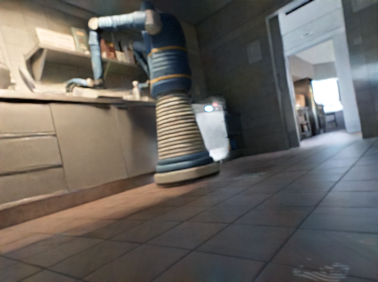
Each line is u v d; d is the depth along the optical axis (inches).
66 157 78.02
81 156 81.54
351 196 35.48
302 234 25.44
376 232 23.42
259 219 32.13
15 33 94.63
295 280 17.97
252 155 168.35
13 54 92.99
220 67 175.88
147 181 105.15
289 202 37.51
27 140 71.04
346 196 35.86
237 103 171.25
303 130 305.02
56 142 76.50
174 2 153.64
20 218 70.52
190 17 173.00
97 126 87.31
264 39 155.00
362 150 84.56
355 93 131.03
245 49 163.09
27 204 72.07
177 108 83.58
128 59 118.54
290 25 220.60
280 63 155.92
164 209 49.14
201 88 180.50
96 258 30.07
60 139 77.48
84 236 41.55
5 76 73.40
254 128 165.98
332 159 75.79
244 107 168.46
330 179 48.55
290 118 156.25
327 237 23.93
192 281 20.27
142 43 105.33
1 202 65.11
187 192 64.35
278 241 24.70
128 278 23.09
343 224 26.28
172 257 25.54
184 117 83.38
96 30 79.50
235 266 21.30
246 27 161.02
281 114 154.62
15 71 92.54
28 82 78.40
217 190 58.78
